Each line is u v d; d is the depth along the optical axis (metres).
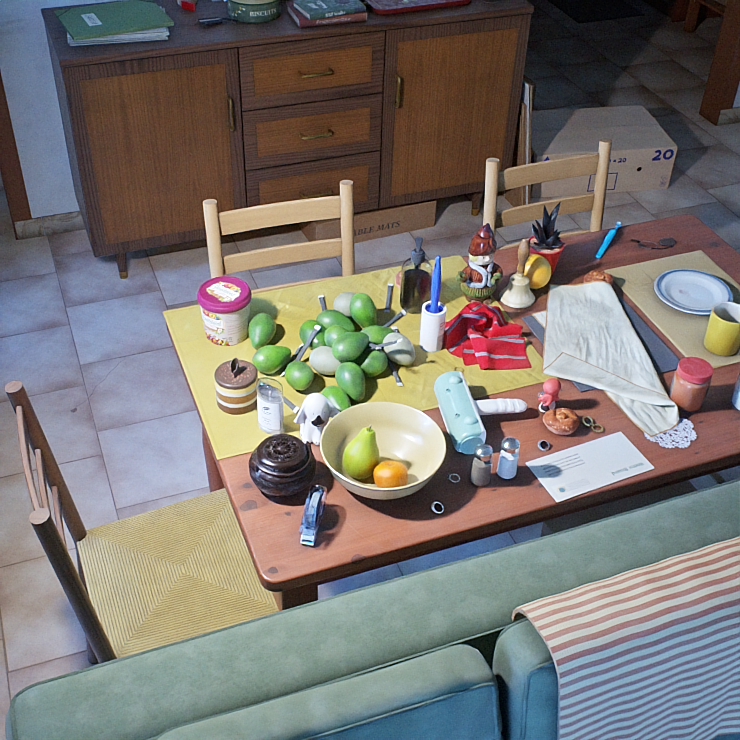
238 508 1.813
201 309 2.130
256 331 2.136
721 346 2.173
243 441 1.943
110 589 2.029
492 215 2.645
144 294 3.575
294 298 2.308
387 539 1.768
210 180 3.450
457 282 2.378
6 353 3.299
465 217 4.046
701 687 1.563
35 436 1.919
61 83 3.179
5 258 3.720
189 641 1.556
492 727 1.463
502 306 2.312
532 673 1.444
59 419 3.065
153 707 1.456
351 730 1.360
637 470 1.915
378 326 2.148
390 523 1.796
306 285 2.349
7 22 3.337
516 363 2.148
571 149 4.102
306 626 1.567
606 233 2.569
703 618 1.507
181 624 1.969
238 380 1.965
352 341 2.037
